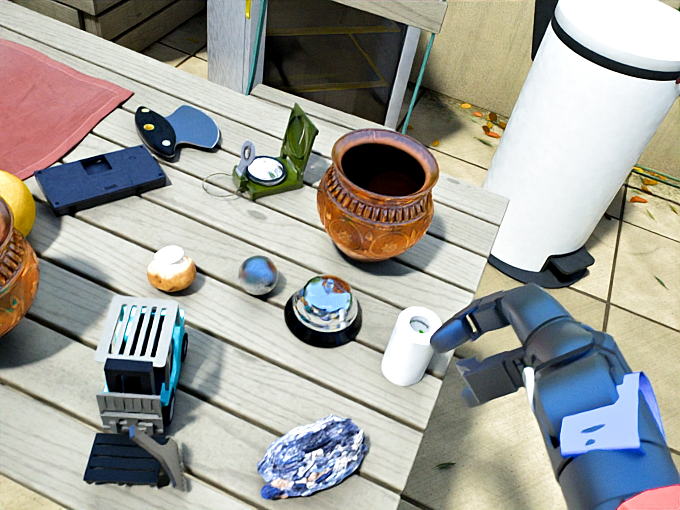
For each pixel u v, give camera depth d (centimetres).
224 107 89.9
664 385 162.9
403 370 60.7
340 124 137.4
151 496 51.5
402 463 57.1
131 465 50.9
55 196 70.0
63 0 197.4
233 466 54.3
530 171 160.7
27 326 60.3
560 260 176.7
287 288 68.9
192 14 247.6
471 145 223.1
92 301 63.5
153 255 68.9
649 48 133.4
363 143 68.8
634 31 136.9
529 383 39.0
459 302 71.8
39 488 50.6
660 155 226.3
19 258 52.8
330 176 66.5
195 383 59.1
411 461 57.4
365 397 61.2
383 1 126.3
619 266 191.6
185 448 54.7
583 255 179.8
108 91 87.5
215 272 68.8
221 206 76.0
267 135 87.1
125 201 73.8
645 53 132.5
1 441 52.6
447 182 86.7
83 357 59.1
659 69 134.3
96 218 71.2
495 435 144.4
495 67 228.6
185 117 84.6
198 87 92.1
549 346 40.8
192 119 84.5
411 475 134.2
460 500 132.3
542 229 169.2
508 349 162.3
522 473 139.1
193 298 65.9
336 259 73.2
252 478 53.9
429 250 76.8
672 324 178.4
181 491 52.2
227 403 58.3
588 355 38.3
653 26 140.1
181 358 58.9
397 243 65.7
